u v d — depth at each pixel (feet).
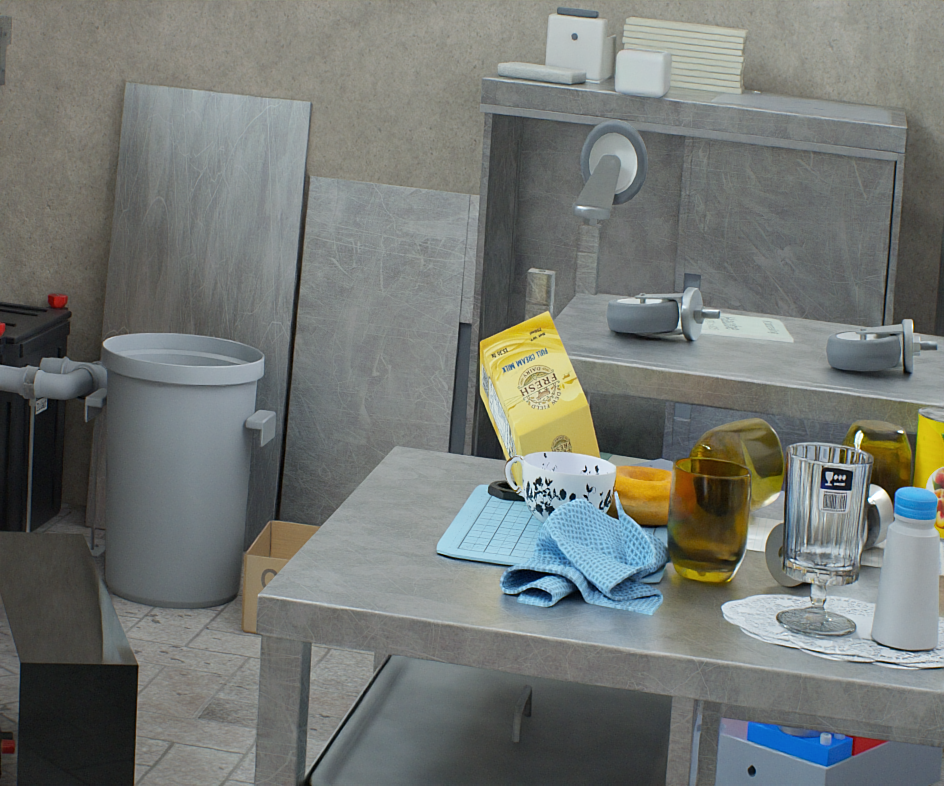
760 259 14.956
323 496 16.838
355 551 7.638
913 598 7.062
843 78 16.297
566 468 8.261
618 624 7.144
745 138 14.767
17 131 17.336
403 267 16.826
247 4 16.944
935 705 6.795
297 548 15.820
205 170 16.985
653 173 16.492
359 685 14.264
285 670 7.183
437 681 8.420
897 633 7.076
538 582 7.292
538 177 16.630
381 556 7.611
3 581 12.060
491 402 8.533
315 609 7.076
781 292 14.956
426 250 16.807
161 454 15.204
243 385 15.375
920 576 7.060
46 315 16.937
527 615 7.149
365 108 16.883
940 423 8.415
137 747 12.870
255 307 16.887
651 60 14.700
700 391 9.566
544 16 16.599
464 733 7.935
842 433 14.987
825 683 6.843
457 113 16.776
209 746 13.003
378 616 7.045
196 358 16.074
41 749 10.951
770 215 14.915
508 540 7.890
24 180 17.367
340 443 16.837
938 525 8.450
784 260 14.931
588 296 11.163
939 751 13.482
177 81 17.092
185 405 15.157
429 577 7.436
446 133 16.805
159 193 17.029
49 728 10.948
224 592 15.532
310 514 16.846
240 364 15.930
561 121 16.560
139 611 15.241
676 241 16.516
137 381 15.190
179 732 13.167
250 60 16.985
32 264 17.426
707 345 10.191
